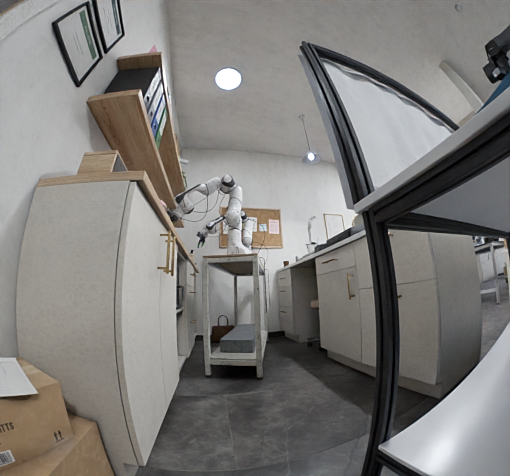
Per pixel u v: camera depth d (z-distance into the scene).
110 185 0.455
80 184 0.437
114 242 0.420
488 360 0.318
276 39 1.462
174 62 1.629
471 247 0.757
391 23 1.029
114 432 0.281
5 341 0.232
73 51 0.361
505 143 0.103
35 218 0.380
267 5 1.094
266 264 2.809
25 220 0.373
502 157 0.121
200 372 1.277
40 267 0.354
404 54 1.337
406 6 0.768
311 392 0.911
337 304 1.345
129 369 0.370
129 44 0.735
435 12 0.662
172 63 1.636
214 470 0.361
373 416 0.277
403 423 0.442
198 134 2.817
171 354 0.821
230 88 2.016
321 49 0.594
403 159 0.567
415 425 0.243
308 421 0.636
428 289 0.653
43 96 0.330
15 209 0.326
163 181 1.283
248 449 0.479
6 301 0.273
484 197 0.294
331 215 3.236
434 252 0.661
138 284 0.504
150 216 0.616
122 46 0.677
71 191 0.426
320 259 1.628
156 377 0.555
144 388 0.432
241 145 3.137
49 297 0.343
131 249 0.462
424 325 0.642
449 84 1.464
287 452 0.450
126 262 0.429
